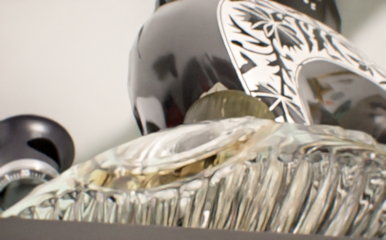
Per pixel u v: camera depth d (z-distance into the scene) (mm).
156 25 311
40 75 432
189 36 294
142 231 83
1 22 412
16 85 433
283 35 322
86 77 437
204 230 84
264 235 83
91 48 427
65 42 423
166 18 311
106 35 425
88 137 458
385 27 447
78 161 466
